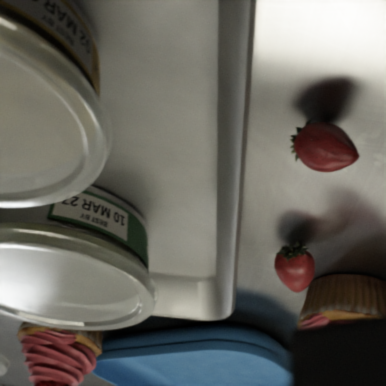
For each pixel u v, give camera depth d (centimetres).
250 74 25.1
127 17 26.2
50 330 50.5
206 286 45.9
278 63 27.9
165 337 54.0
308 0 24.9
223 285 42.8
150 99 30.3
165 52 27.6
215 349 51.0
